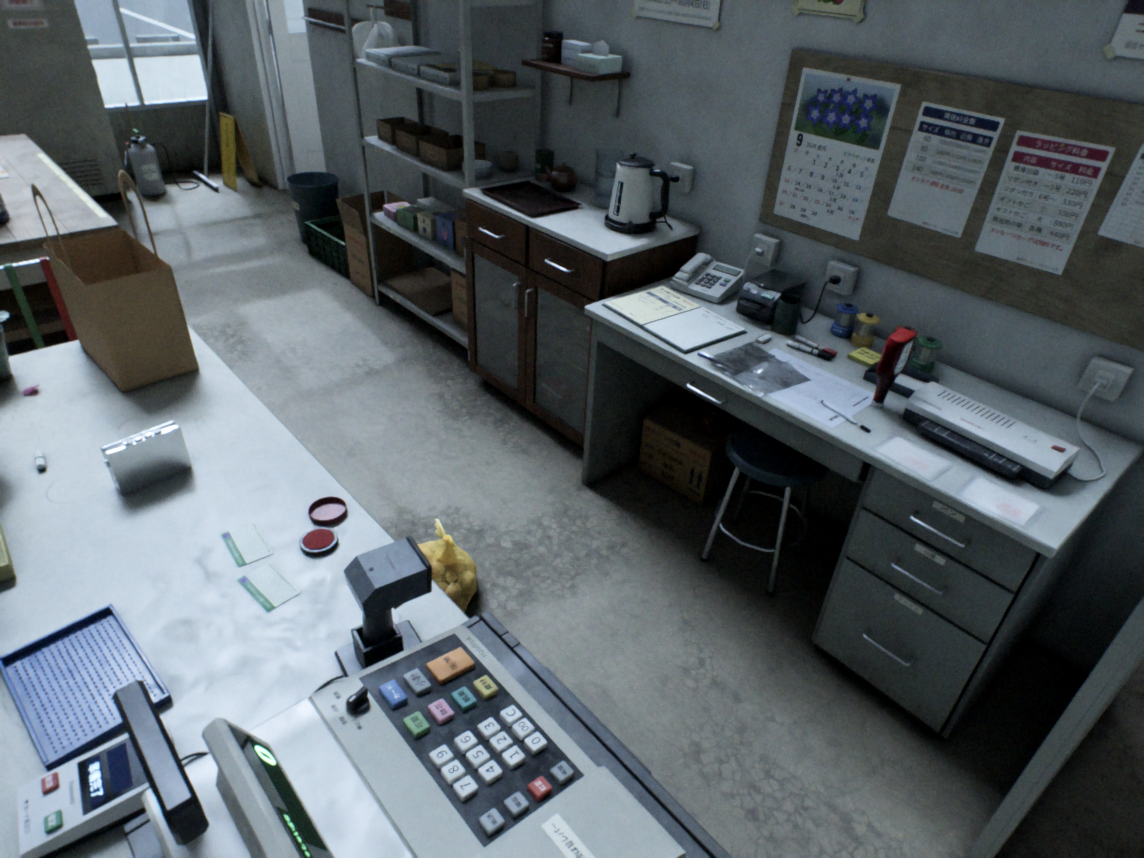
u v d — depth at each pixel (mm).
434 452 2838
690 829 744
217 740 651
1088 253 1742
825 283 2186
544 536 2477
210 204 5072
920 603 1774
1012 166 1797
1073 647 2111
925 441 1767
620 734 1881
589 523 2542
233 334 3547
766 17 2153
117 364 1507
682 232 2537
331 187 4386
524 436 2956
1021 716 1985
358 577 919
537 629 2148
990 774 1841
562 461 2829
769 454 2157
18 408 1477
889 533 1763
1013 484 1641
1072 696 2046
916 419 1809
